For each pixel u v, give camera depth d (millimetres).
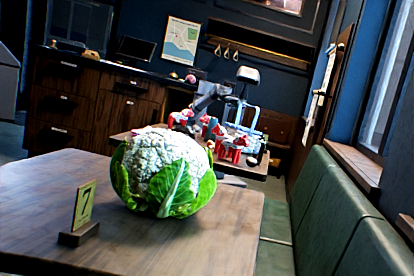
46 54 3168
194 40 5170
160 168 812
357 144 2320
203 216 954
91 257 640
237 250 812
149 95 3279
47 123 3270
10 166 949
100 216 803
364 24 2301
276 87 5361
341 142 2426
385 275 732
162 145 819
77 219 669
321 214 1413
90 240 695
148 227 812
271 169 5570
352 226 1028
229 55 5243
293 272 1475
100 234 727
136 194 853
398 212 1019
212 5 5111
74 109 3262
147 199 828
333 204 1308
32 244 633
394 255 757
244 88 2615
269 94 5373
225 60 5252
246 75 2537
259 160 1765
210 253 767
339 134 2416
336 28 4137
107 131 3314
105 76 3228
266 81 5338
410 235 839
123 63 3683
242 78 2533
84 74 3215
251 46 4961
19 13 4993
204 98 2382
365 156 2031
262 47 5231
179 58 5202
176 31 5135
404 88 1749
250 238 894
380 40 2324
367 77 2360
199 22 5125
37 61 3174
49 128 3279
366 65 2346
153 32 5128
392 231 910
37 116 3255
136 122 3315
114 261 647
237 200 1154
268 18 5185
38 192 840
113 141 1537
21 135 4099
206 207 1024
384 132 1844
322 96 2881
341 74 2559
